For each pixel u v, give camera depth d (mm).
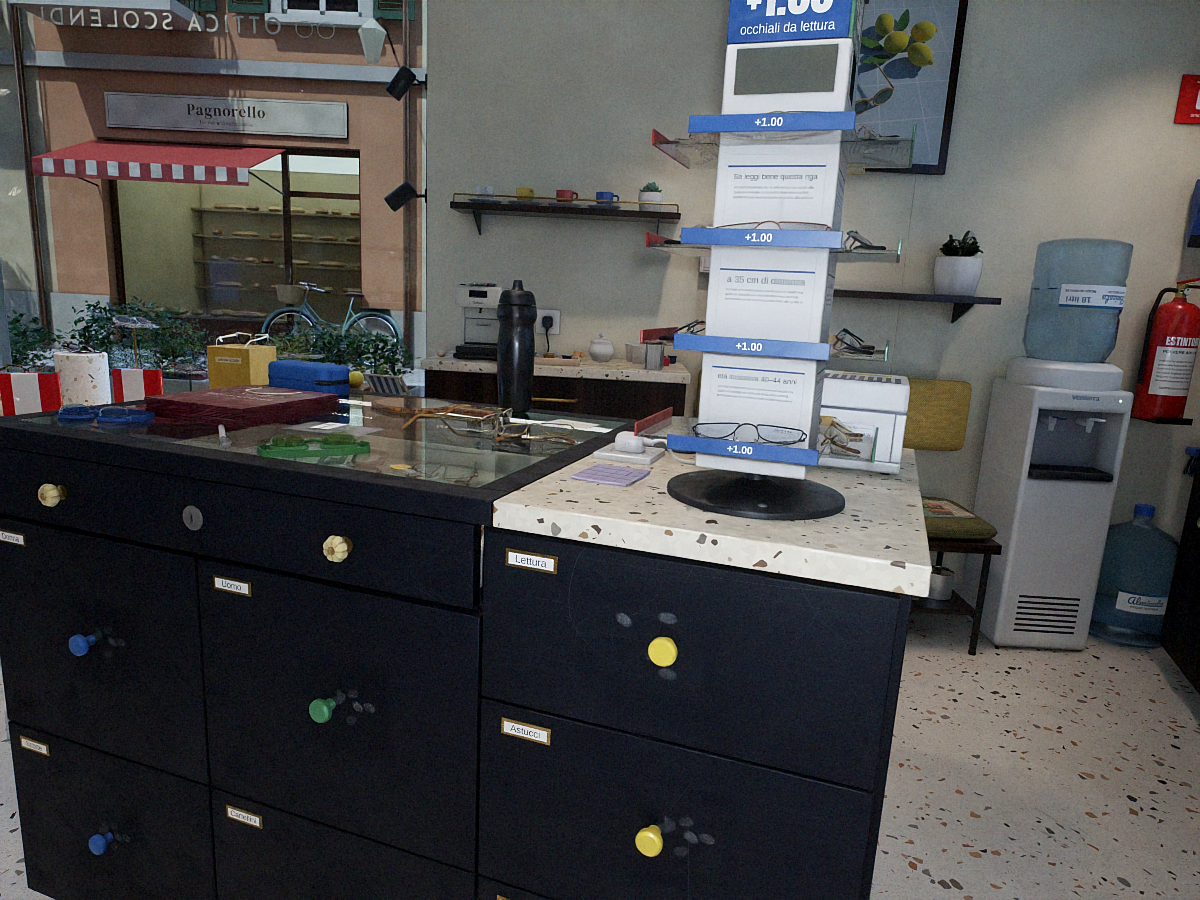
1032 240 2690
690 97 2632
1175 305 2594
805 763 787
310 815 1041
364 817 1008
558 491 909
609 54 2612
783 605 766
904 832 1689
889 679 744
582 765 879
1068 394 2454
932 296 2546
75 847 1232
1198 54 2554
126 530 1064
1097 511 2529
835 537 785
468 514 868
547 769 897
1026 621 2614
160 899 1182
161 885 1175
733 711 804
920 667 2473
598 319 2794
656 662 796
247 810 1081
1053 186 2652
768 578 766
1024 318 2745
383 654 949
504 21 2602
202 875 1139
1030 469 2518
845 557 734
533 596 862
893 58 2566
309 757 1022
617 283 2766
